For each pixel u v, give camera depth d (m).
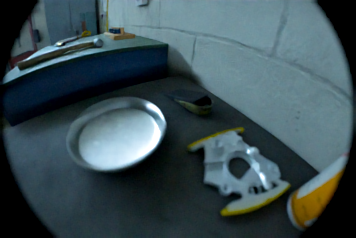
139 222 0.109
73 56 0.288
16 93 0.202
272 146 0.206
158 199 0.133
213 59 0.325
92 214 0.105
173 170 0.166
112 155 0.160
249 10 0.199
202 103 0.277
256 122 0.278
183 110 0.273
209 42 0.314
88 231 0.089
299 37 0.147
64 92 0.304
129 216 0.113
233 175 0.163
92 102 0.272
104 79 0.367
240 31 0.235
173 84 0.365
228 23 0.249
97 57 0.318
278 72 0.203
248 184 0.143
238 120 0.260
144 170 0.162
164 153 0.187
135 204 0.125
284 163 0.175
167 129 0.227
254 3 0.183
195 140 0.211
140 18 0.581
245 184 0.146
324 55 0.123
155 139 0.187
